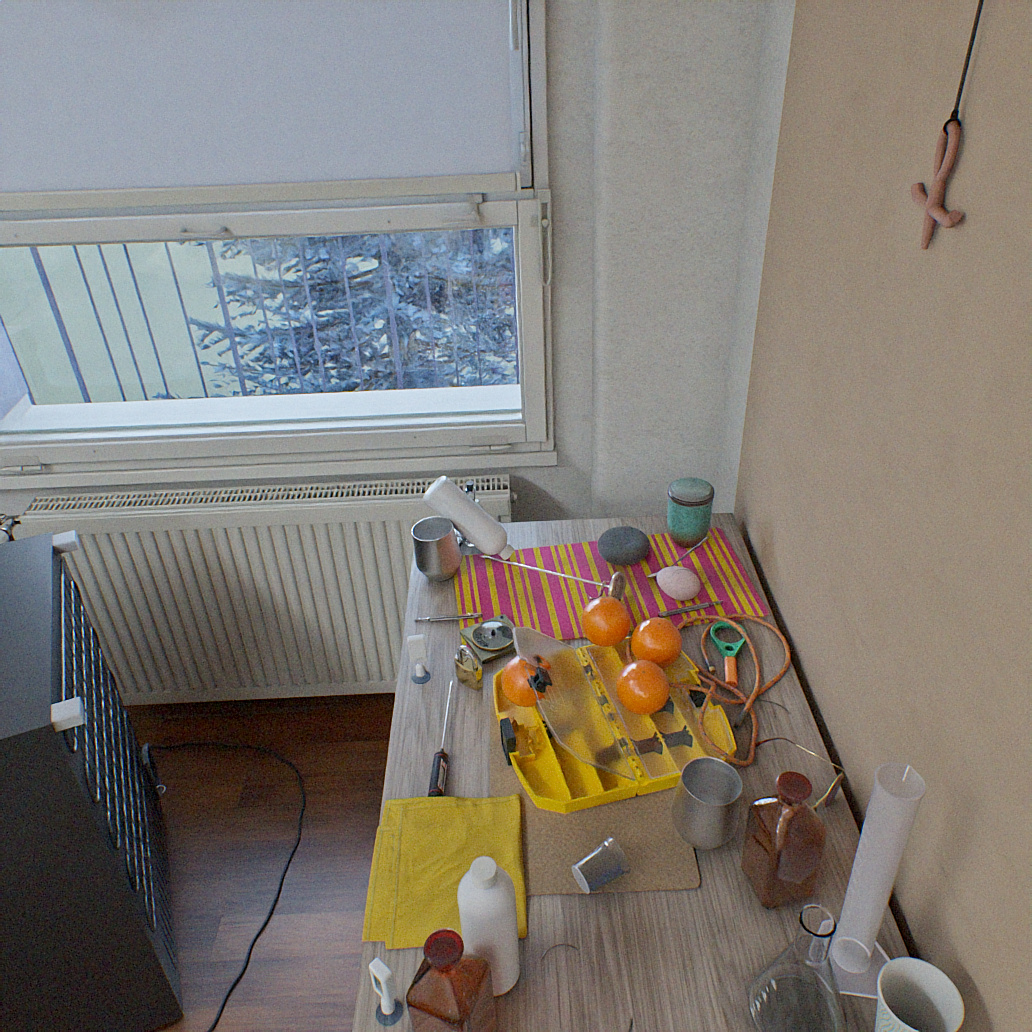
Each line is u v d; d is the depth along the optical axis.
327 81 1.619
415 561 1.767
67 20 1.564
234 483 2.186
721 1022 1.032
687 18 1.576
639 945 1.108
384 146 1.681
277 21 1.567
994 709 0.896
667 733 1.374
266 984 1.875
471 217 1.767
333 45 1.588
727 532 1.803
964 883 0.980
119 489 2.190
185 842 2.165
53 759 1.380
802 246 1.410
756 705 1.420
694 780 1.231
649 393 1.976
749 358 1.753
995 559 0.880
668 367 1.942
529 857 1.211
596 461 2.085
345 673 2.366
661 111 1.657
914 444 1.044
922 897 1.087
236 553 2.141
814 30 1.326
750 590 1.646
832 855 1.199
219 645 2.302
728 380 1.932
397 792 1.311
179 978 1.859
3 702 1.389
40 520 2.070
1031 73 0.794
